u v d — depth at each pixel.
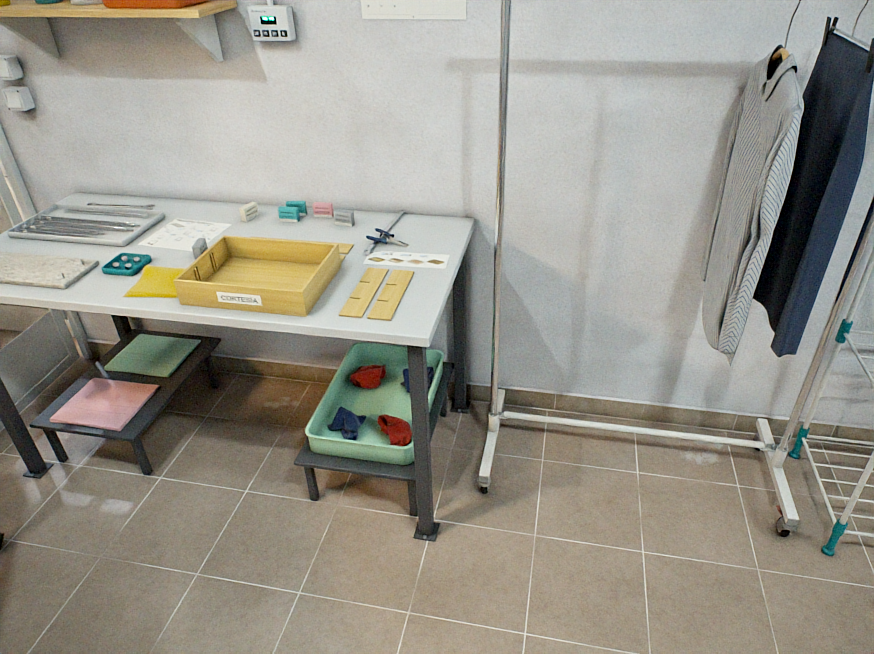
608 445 2.276
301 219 2.089
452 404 2.472
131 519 2.048
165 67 2.006
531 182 1.969
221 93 2.015
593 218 1.992
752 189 1.588
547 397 2.410
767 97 1.416
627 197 1.933
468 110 1.886
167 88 2.044
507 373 2.399
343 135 2.009
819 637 1.672
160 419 2.448
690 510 2.027
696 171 1.849
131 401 2.217
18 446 2.149
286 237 1.977
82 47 2.026
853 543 1.910
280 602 1.792
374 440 2.034
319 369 2.571
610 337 2.219
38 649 1.693
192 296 1.630
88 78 2.081
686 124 1.784
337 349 2.506
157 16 1.698
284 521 2.028
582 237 2.034
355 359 2.376
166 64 2.000
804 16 1.588
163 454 2.290
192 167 2.185
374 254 1.866
